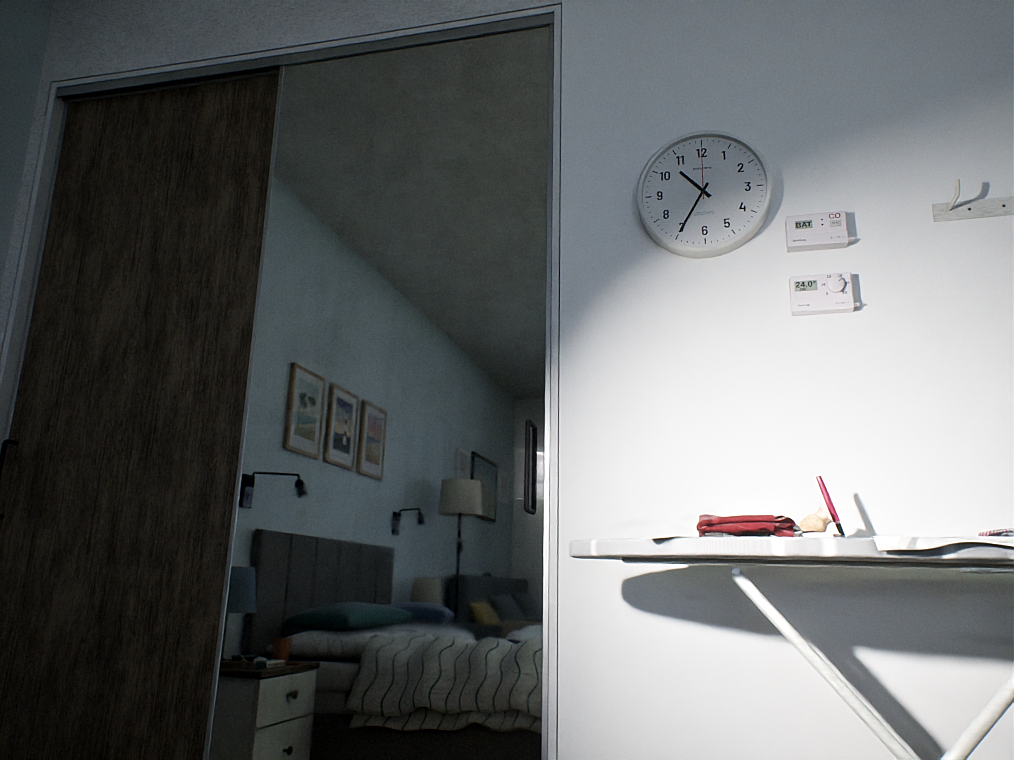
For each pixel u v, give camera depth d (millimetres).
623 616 1700
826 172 1836
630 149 1975
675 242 1831
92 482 2170
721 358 1787
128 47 2487
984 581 1554
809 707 1573
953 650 1538
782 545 1284
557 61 2094
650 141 1966
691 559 1440
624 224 1928
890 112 1834
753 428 1731
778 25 1959
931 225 1748
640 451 1780
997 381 1637
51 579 2124
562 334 1896
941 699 1523
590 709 1670
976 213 1728
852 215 1796
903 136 1813
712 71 1972
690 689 1633
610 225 1936
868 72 1871
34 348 2336
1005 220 1713
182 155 2383
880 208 1784
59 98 2534
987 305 1678
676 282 1858
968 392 1645
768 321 1782
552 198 1997
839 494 1656
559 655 1713
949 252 1724
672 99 1980
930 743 1510
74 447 2214
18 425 2279
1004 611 1534
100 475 2170
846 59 1893
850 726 1548
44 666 2064
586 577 1740
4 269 2381
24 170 2464
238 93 2390
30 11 2527
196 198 2330
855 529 1632
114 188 2416
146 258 2319
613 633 1697
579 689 1686
